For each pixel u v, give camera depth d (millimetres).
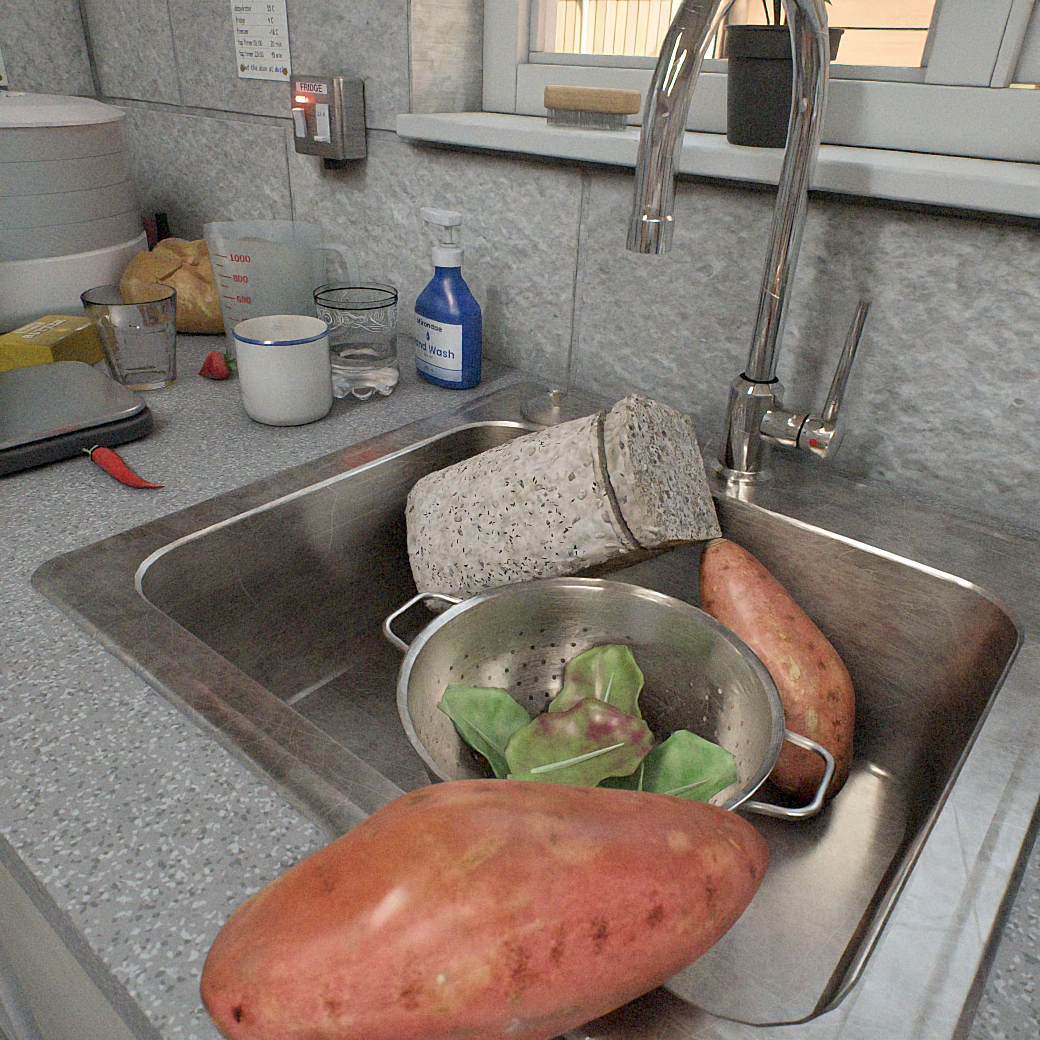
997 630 536
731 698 566
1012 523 634
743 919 521
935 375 635
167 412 760
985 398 619
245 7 976
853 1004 300
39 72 1178
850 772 633
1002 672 481
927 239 606
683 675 606
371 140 926
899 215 612
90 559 537
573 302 829
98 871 339
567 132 739
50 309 922
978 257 589
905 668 598
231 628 615
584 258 804
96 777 382
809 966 495
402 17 838
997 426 620
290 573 644
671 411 650
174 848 350
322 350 728
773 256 598
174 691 429
